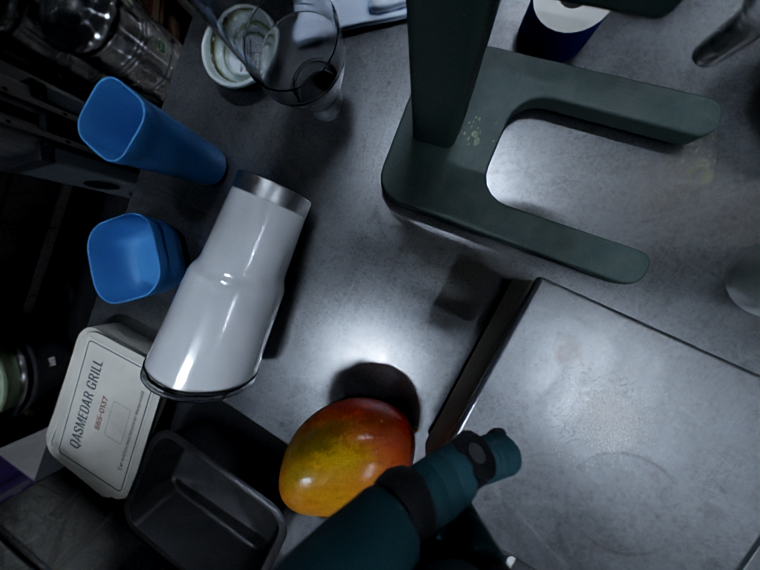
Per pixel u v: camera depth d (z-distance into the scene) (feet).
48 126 1.283
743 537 0.500
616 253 0.669
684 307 0.703
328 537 0.183
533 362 0.567
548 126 0.762
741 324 0.680
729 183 0.682
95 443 0.960
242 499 0.958
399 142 0.772
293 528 0.925
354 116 0.872
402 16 0.818
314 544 0.180
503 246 0.787
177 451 0.974
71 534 0.865
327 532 0.187
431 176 0.755
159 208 1.024
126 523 0.942
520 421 0.573
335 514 0.208
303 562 0.168
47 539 0.835
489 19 0.366
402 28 0.840
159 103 3.498
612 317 0.538
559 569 0.560
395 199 0.778
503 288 0.788
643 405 0.529
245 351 0.720
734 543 0.502
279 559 0.937
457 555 0.226
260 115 0.938
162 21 3.763
